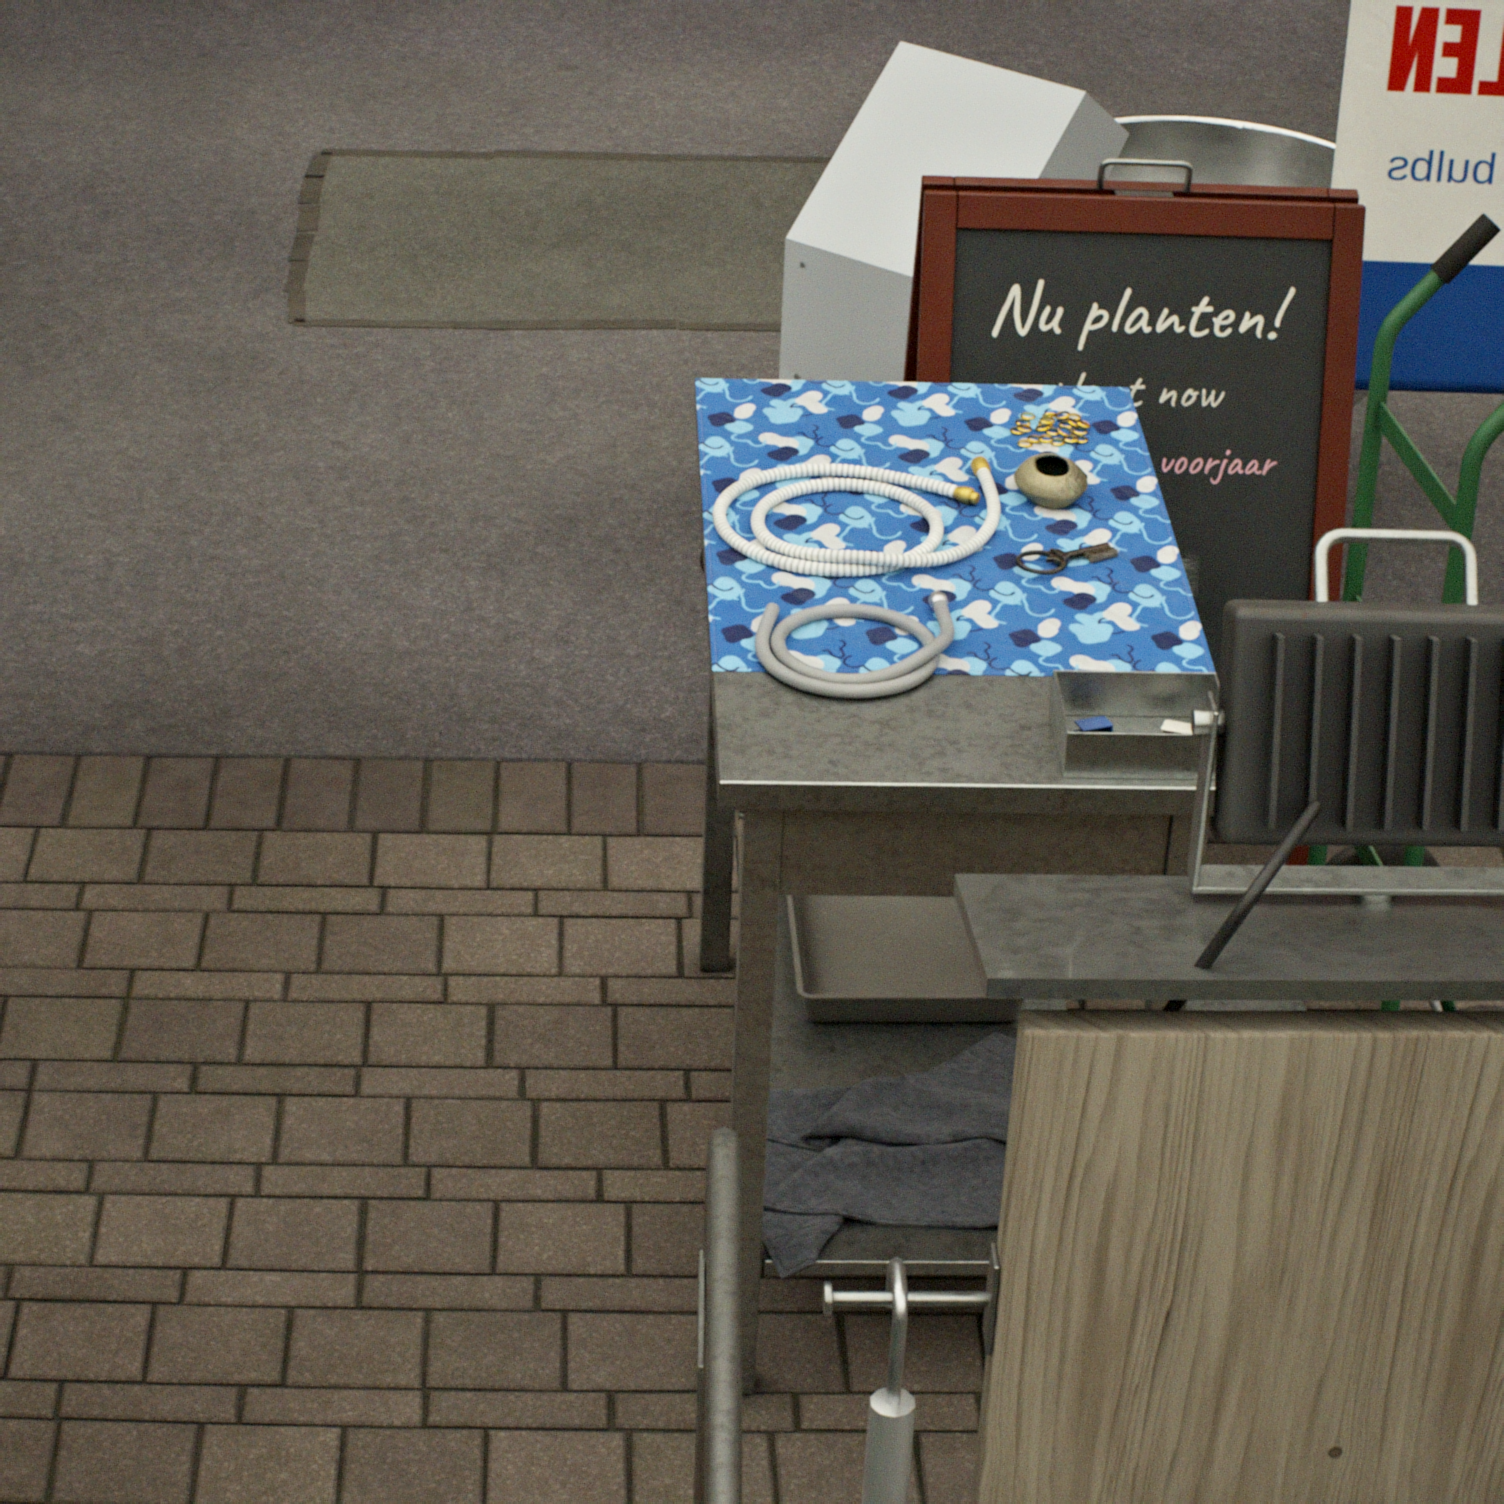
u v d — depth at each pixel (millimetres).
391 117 7870
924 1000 4588
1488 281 5337
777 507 4372
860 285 5755
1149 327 5020
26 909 5137
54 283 7039
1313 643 1859
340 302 6990
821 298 5813
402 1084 4805
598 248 7260
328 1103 4761
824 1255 4203
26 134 7738
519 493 6308
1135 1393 1950
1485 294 5348
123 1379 4266
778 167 7679
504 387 6680
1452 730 1877
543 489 6324
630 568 6082
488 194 7493
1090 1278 1908
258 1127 4708
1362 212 4974
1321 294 5015
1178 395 5051
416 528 6181
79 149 7665
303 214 7370
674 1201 4614
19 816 5341
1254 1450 1975
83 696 5652
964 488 4387
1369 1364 1947
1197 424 5065
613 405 6628
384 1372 4299
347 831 5350
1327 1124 1862
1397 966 1839
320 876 5232
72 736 5545
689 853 5323
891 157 5797
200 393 6619
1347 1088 1851
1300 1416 1964
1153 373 5040
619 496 6311
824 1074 4514
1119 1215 1887
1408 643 1867
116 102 7917
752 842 3895
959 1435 4239
